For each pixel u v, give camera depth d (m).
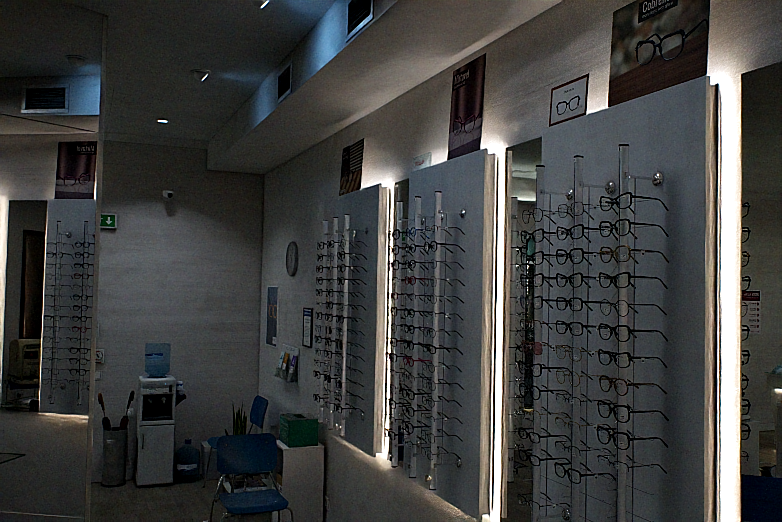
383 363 4.340
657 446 2.194
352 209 4.755
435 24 3.156
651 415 2.222
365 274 4.497
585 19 2.730
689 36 2.152
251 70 4.836
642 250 2.107
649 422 2.228
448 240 3.493
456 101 3.515
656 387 2.206
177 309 7.160
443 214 3.549
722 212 2.114
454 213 3.345
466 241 3.329
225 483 6.257
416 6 2.959
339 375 4.706
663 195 2.207
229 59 4.609
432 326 3.293
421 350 3.726
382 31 3.256
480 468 3.156
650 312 2.240
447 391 3.449
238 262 7.402
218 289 7.318
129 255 7.004
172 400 6.804
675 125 2.172
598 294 2.468
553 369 2.687
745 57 2.059
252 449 5.068
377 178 4.615
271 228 7.163
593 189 2.511
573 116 2.641
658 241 2.220
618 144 2.401
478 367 3.190
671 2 2.234
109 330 6.916
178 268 7.175
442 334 3.517
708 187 2.064
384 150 4.523
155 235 7.100
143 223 7.061
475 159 3.278
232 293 7.370
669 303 2.169
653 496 2.202
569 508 2.572
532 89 3.040
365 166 4.820
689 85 2.127
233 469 4.987
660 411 2.116
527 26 3.091
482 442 3.163
